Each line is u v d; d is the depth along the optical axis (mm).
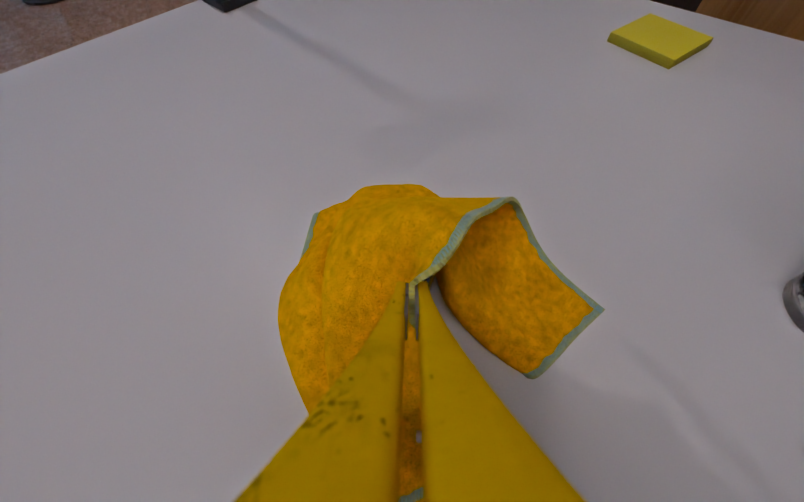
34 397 195
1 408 192
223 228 259
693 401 185
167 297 228
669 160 288
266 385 195
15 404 193
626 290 223
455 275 189
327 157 300
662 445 174
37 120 340
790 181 272
